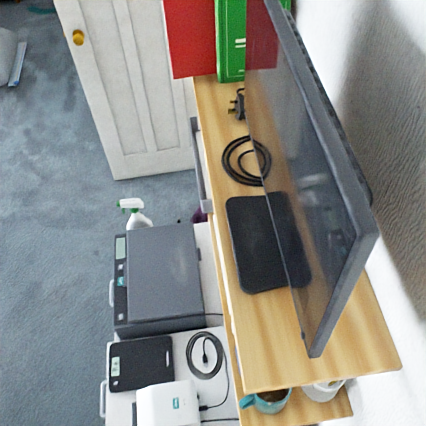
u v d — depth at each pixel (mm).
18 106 3286
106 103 2311
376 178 651
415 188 542
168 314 1479
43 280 2390
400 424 679
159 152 2664
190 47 1007
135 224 1733
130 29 2009
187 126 2536
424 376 582
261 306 705
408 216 569
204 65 1053
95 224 2605
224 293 1082
